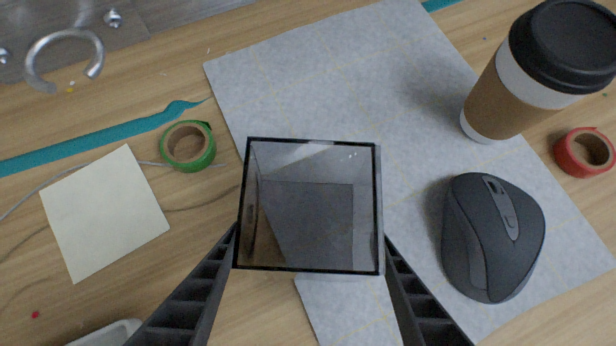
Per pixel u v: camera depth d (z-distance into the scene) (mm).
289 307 236
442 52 317
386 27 326
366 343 226
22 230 251
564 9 197
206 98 297
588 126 295
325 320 230
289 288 241
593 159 283
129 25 114
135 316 232
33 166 270
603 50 186
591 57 185
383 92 296
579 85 186
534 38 188
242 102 292
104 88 298
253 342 228
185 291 141
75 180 266
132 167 270
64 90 297
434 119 289
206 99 296
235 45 319
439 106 293
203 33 323
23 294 235
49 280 239
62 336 226
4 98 293
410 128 285
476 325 229
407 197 263
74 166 271
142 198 261
